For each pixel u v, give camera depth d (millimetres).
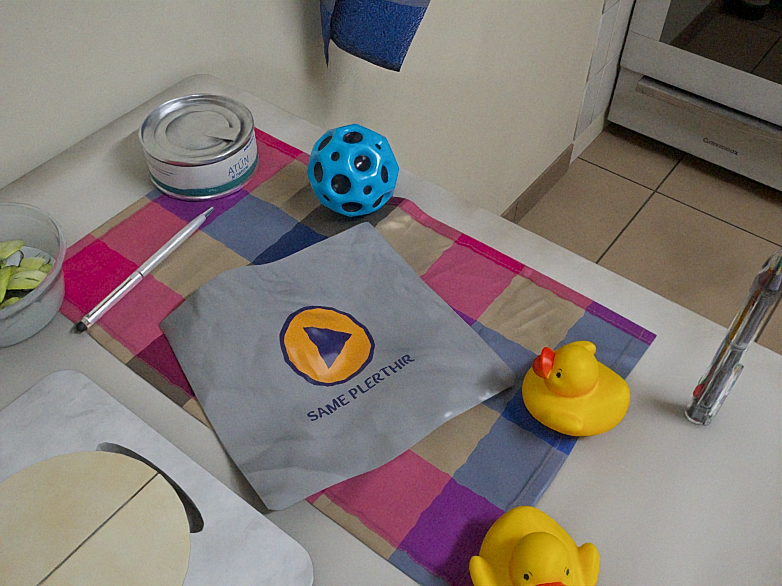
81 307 516
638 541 412
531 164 1591
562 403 436
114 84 651
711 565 403
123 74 654
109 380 479
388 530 414
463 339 490
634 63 1695
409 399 457
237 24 734
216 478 435
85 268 540
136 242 557
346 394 467
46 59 589
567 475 437
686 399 472
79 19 596
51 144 628
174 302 520
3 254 495
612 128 1902
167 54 682
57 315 513
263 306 492
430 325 499
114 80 649
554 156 1688
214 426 454
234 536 401
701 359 492
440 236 563
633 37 1660
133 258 546
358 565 403
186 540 397
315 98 888
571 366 426
